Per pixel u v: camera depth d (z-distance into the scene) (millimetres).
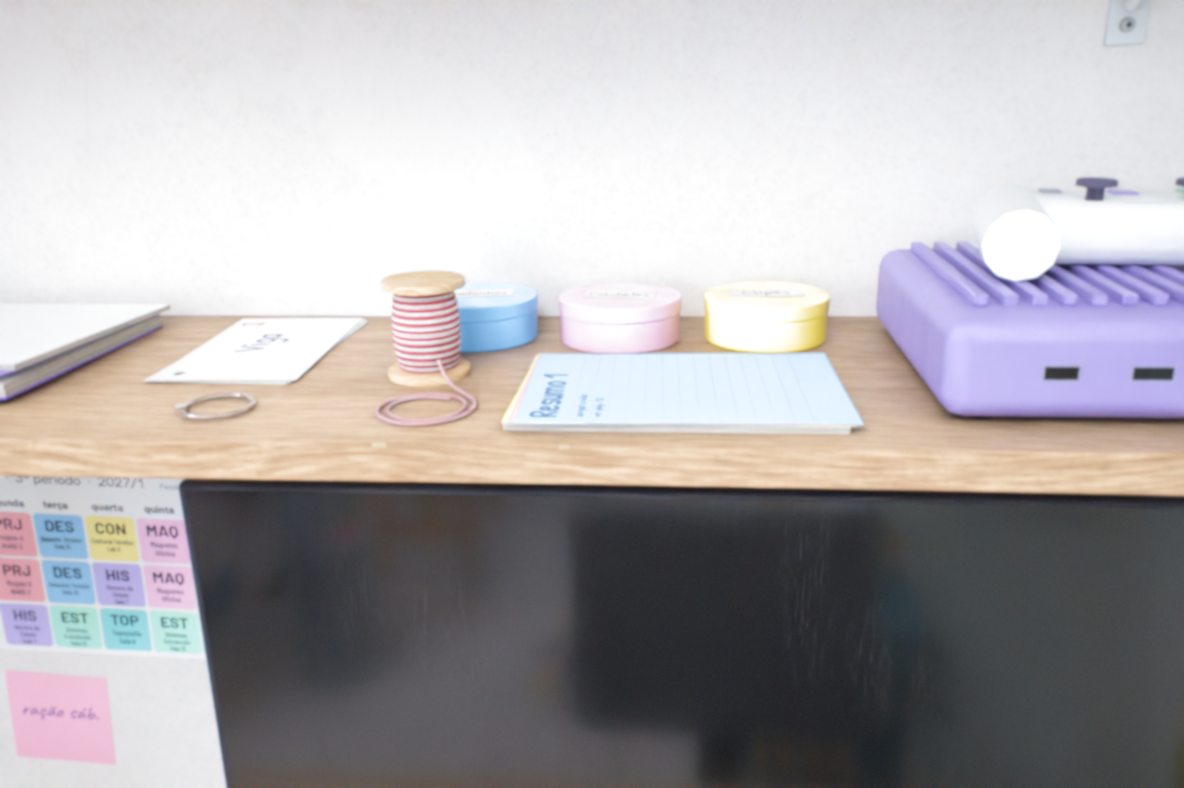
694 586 484
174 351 567
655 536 477
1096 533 457
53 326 566
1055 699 486
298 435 436
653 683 503
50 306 623
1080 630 473
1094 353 411
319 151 608
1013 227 447
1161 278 454
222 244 632
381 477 430
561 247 613
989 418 438
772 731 506
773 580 479
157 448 435
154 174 621
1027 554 463
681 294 616
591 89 582
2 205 636
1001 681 485
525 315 561
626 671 502
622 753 518
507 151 598
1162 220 467
